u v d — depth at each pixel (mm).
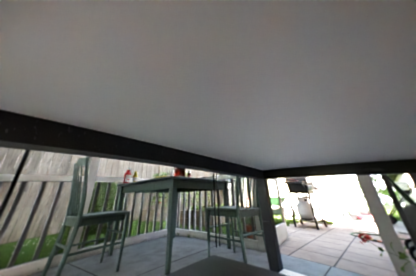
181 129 395
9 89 256
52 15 158
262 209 976
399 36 187
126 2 145
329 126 395
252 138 466
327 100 290
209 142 493
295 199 5990
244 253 1496
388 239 1512
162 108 302
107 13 153
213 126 382
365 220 5870
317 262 1804
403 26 178
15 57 203
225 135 439
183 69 212
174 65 206
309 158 713
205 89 251
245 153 626
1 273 1750
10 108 304
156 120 348
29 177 1952
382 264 1929
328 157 695
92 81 235
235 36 172
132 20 158
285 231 2679
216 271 215
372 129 418
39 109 305
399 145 541
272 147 554
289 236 2862
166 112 316
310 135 450
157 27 163
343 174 802
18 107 300
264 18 157
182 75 222
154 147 491
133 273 1562
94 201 2319
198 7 147
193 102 284
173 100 277
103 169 4740
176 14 152
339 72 228
